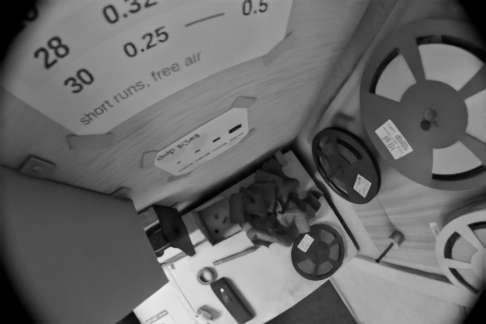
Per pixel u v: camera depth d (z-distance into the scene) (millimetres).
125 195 214
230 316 387
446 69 74
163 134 170
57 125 78
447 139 98
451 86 77
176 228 341
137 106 118
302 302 991
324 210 489
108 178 166
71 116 82
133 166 181
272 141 421
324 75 256
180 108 153
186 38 94
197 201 517
